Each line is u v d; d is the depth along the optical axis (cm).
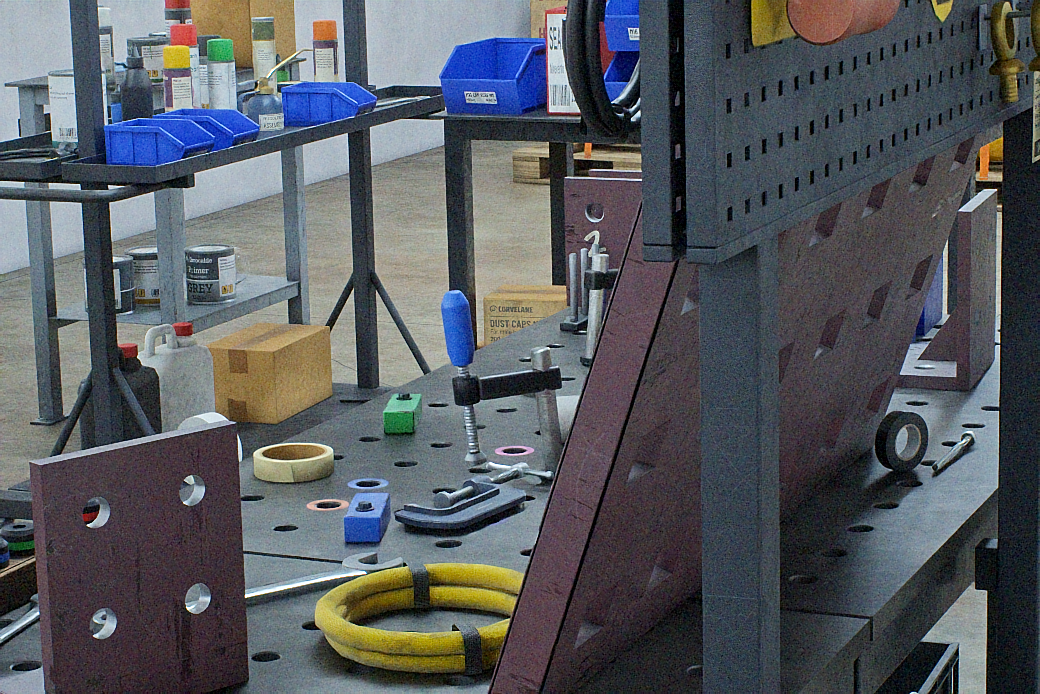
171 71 585.0
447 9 1293.3
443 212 1077.5
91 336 541.8
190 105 588.1
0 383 768.4
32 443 692.5
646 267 206.7
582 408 211.5
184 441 225.9
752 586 191.9
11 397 749.2
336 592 247.2
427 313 859.2
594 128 187.5
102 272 537.6
